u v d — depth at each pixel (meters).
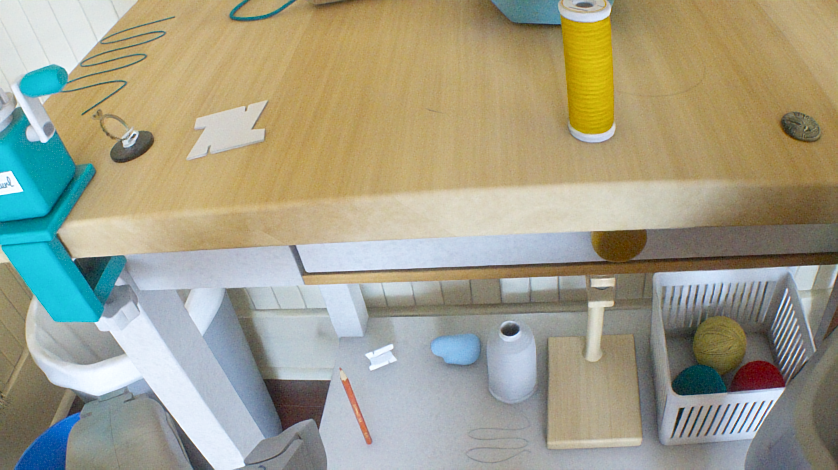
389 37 0.344
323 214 0.263
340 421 0.850
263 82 0.344
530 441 0.747
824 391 0.133
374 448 0.807
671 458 0.664
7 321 1.157
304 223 0.269
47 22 0.763
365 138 0.280
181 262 0.396
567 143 0.242
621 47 0.281
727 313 0.720
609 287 0.673
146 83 0.390
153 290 0.442
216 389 0.520
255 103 0.327
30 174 0.284
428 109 0.283
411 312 1.003
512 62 0.294
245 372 0.928
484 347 0.865
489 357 0.763
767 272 0.660
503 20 0.327
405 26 0.349
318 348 1.115
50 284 0.320
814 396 0.134
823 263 0.277
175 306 0.468
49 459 0.797
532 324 0.866
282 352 1.146
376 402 0.855
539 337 0.848
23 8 0.752
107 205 0.302
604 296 0.667
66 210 0.304
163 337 0.451
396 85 0.305
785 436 0.137
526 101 0.269
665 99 0.245
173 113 0.349
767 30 0.263
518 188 0.233
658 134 0.231
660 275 0.711
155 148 0.327
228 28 0.416
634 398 0.718
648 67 0.264
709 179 0.207
